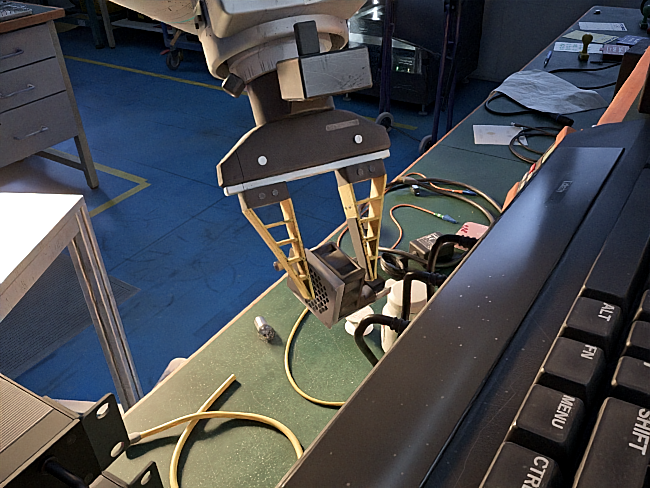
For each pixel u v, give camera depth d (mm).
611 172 296
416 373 192
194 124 3274
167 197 2578
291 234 403
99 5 4833
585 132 353
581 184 289
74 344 1811
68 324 1885
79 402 1435
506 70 3624
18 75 2190
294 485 162
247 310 833
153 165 2853
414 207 1056
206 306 1943
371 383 193
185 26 511
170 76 4012
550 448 153
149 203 2539
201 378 727
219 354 761
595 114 1387
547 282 224
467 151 1243
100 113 3468
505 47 3559
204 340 1806
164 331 1847
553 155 329
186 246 2247
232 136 3115
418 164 1200
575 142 342
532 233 257
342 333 786
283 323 807
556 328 201
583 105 1418
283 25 351
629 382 167
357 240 412
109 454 319
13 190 2685
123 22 4556
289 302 845
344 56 319
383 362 201
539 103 1439
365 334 782
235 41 357
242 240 2269
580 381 169
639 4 3073
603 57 1730
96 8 4818
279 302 846
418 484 154
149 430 652
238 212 2448
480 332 204
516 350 194
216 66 379
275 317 818
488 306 216
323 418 669
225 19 331
